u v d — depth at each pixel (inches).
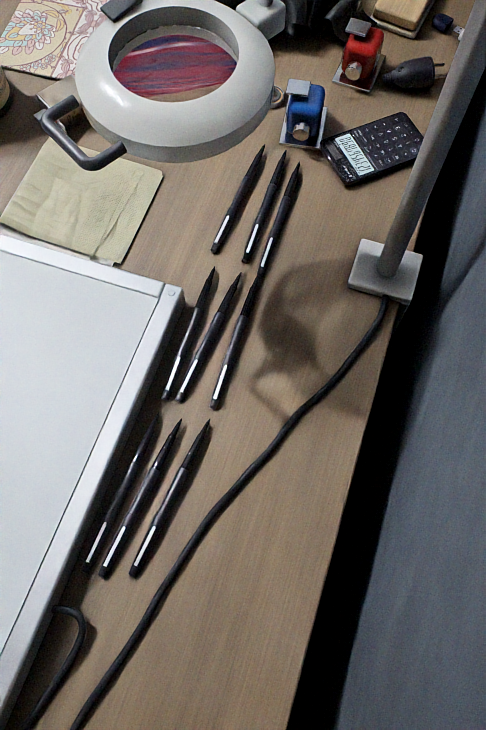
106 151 18.20
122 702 20.37
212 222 27.73
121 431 22.74
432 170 20.18
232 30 19.28
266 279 26.59
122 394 23.28
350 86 30.72
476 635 11.40
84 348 24.04
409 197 21.60
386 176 28.72
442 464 17.88
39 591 20.58
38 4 32.79
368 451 37.42
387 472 27.57
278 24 20.44
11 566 20.90
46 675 20.68
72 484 21.97
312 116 28.05
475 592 12.10
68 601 21.57
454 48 31.85
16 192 27.70
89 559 21.74
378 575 22.40
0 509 21.64
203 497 22.95
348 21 31.58
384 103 30.44
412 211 22.11
